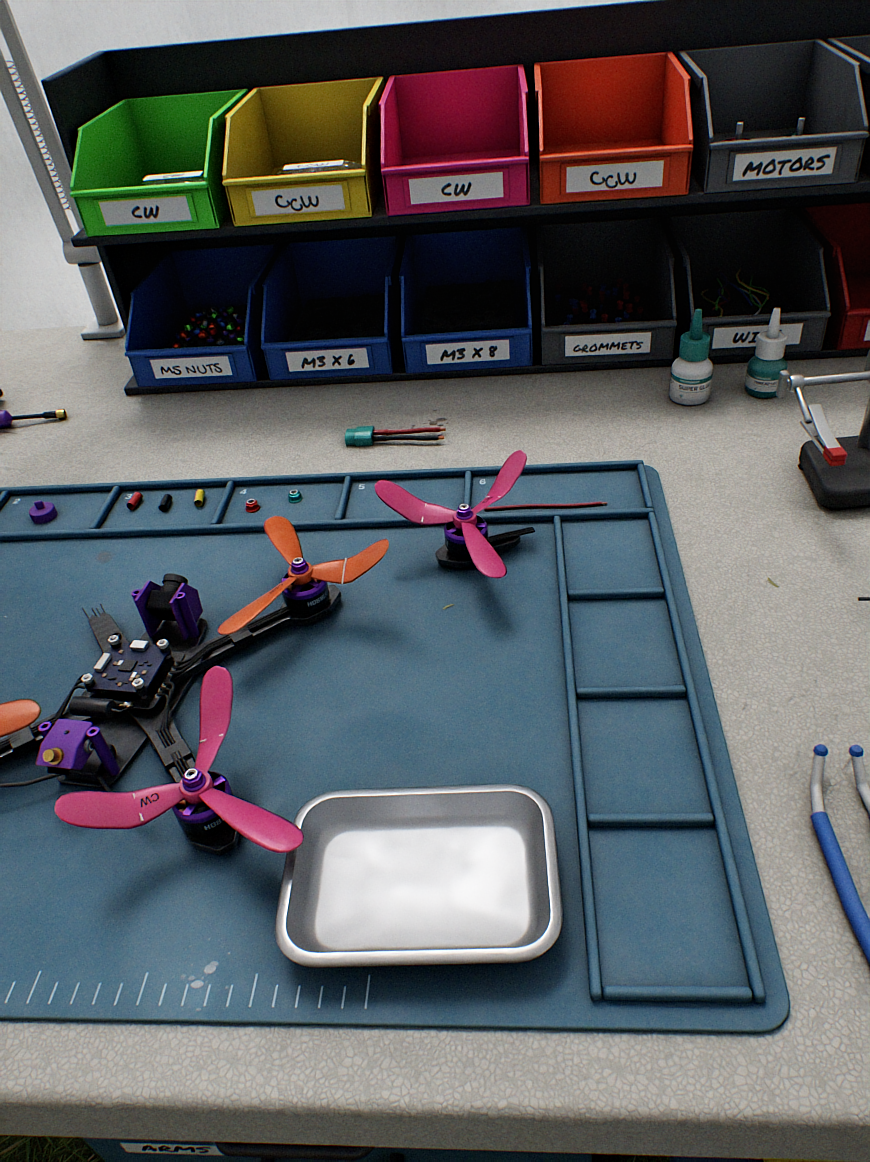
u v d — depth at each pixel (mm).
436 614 528
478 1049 337
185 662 490
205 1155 688
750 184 652
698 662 479
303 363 765
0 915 396
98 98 747
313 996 356
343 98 765
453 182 661
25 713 445
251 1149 561
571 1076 327
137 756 462
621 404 710
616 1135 327
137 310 787
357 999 353
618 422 688
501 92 757
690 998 338
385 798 405
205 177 669
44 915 394
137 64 765
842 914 366
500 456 664
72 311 995
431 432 701
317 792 434
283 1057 341
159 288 835
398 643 511
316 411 744
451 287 849
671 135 711
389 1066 335
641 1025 336
